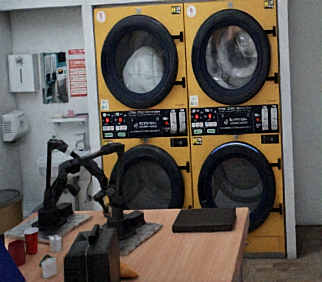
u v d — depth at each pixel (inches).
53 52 188.39
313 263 168.16
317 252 175.73
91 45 172.69
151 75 177.07
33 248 106.75
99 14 171.83
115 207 111.98
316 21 192.13
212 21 166.34
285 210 174.51
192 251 104.18
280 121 172.16
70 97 189.10
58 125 189.30
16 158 189.78
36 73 187.47
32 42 188.80
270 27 167.18
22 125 184.87
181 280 92.78
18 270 94.79
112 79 170.85
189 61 170.37
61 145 120.26
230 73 197.98
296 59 193.84
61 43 187.86
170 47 168.24
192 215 118.74
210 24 166.46
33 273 98.77
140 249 106.51
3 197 162.82
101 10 171.70
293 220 171.10
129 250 105.04
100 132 175.91
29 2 173.47
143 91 178.00
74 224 119.96
